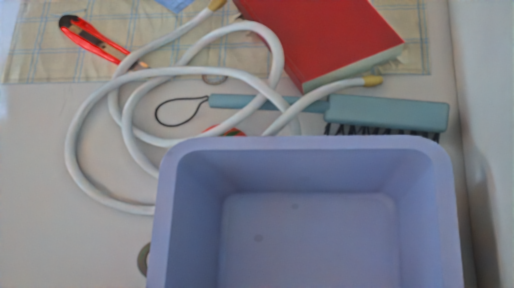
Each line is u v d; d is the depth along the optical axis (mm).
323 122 725
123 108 765
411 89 730
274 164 621
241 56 776
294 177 648
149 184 718
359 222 666
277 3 749
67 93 784
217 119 743
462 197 668
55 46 815
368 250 652
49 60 807
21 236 709
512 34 489
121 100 770
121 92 775
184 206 600
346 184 659
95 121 762
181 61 768
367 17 725
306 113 733
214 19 803
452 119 708
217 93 758
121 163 733
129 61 769
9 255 701
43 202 724
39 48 817
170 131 744
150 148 737
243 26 738
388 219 664
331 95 680
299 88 734
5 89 798
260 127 732
